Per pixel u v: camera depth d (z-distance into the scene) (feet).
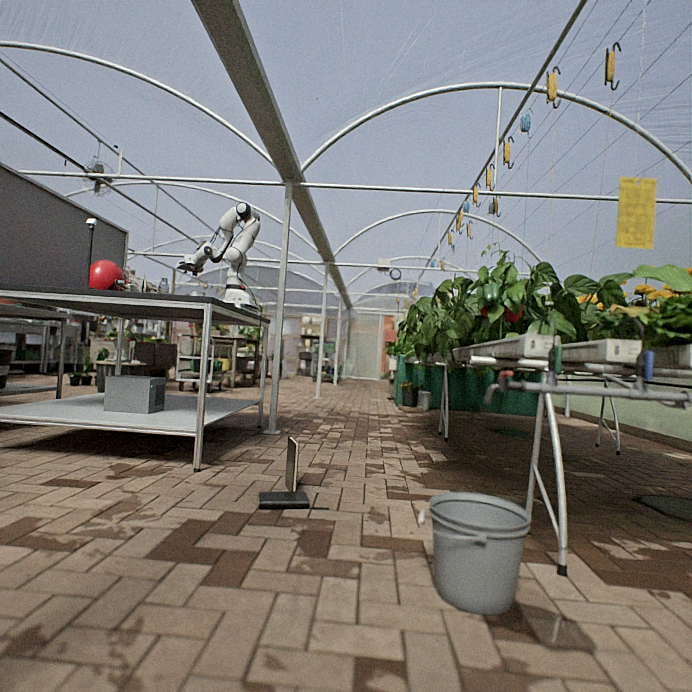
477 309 6.489
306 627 3.436
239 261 9.948
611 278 5.661
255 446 9.746
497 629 3.578
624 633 3.641
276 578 4.147
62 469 7.096
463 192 11.355
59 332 25.497
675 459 11.531
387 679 2.938
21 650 2.980
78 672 2.817
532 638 3.491
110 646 3.074
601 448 12.452
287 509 5.975
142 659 2.986
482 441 12.366
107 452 8.367
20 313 10.954
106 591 3.764
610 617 3.871
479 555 3.708
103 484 6.500
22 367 24.518
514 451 11.155
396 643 3.316
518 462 9.906
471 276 30.740
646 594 4.312
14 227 8.465
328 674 2.950
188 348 27.282
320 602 3.797
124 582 3.904
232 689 2.760
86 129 16.553
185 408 9.684
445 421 11.955
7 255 8.344
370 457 9.421
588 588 4.351
